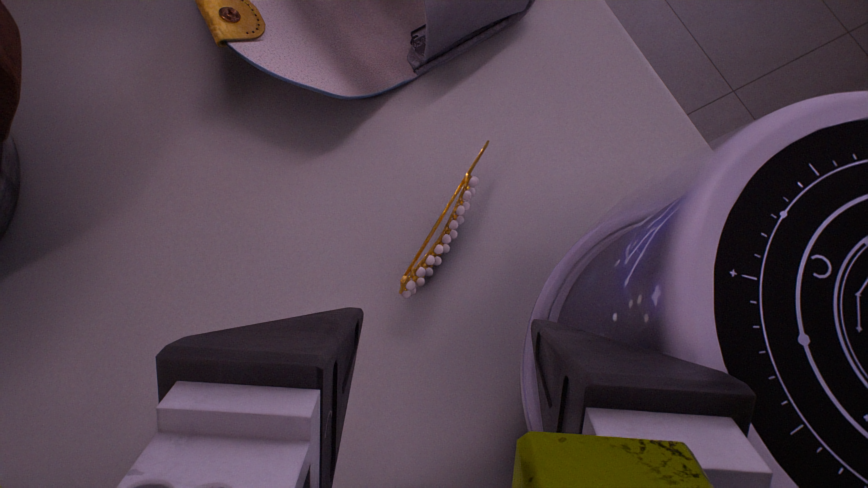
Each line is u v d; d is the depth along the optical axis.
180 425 0.099
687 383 0.106
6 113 0.211
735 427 0.102
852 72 1.369
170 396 0.101
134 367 0.258
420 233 0.284
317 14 0.307
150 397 0.256
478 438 0.260
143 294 0.267
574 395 0.113
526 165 0.297
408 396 0.263
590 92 0.310
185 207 0.279
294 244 0.278
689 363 0.121
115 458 0.248
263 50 0.273
